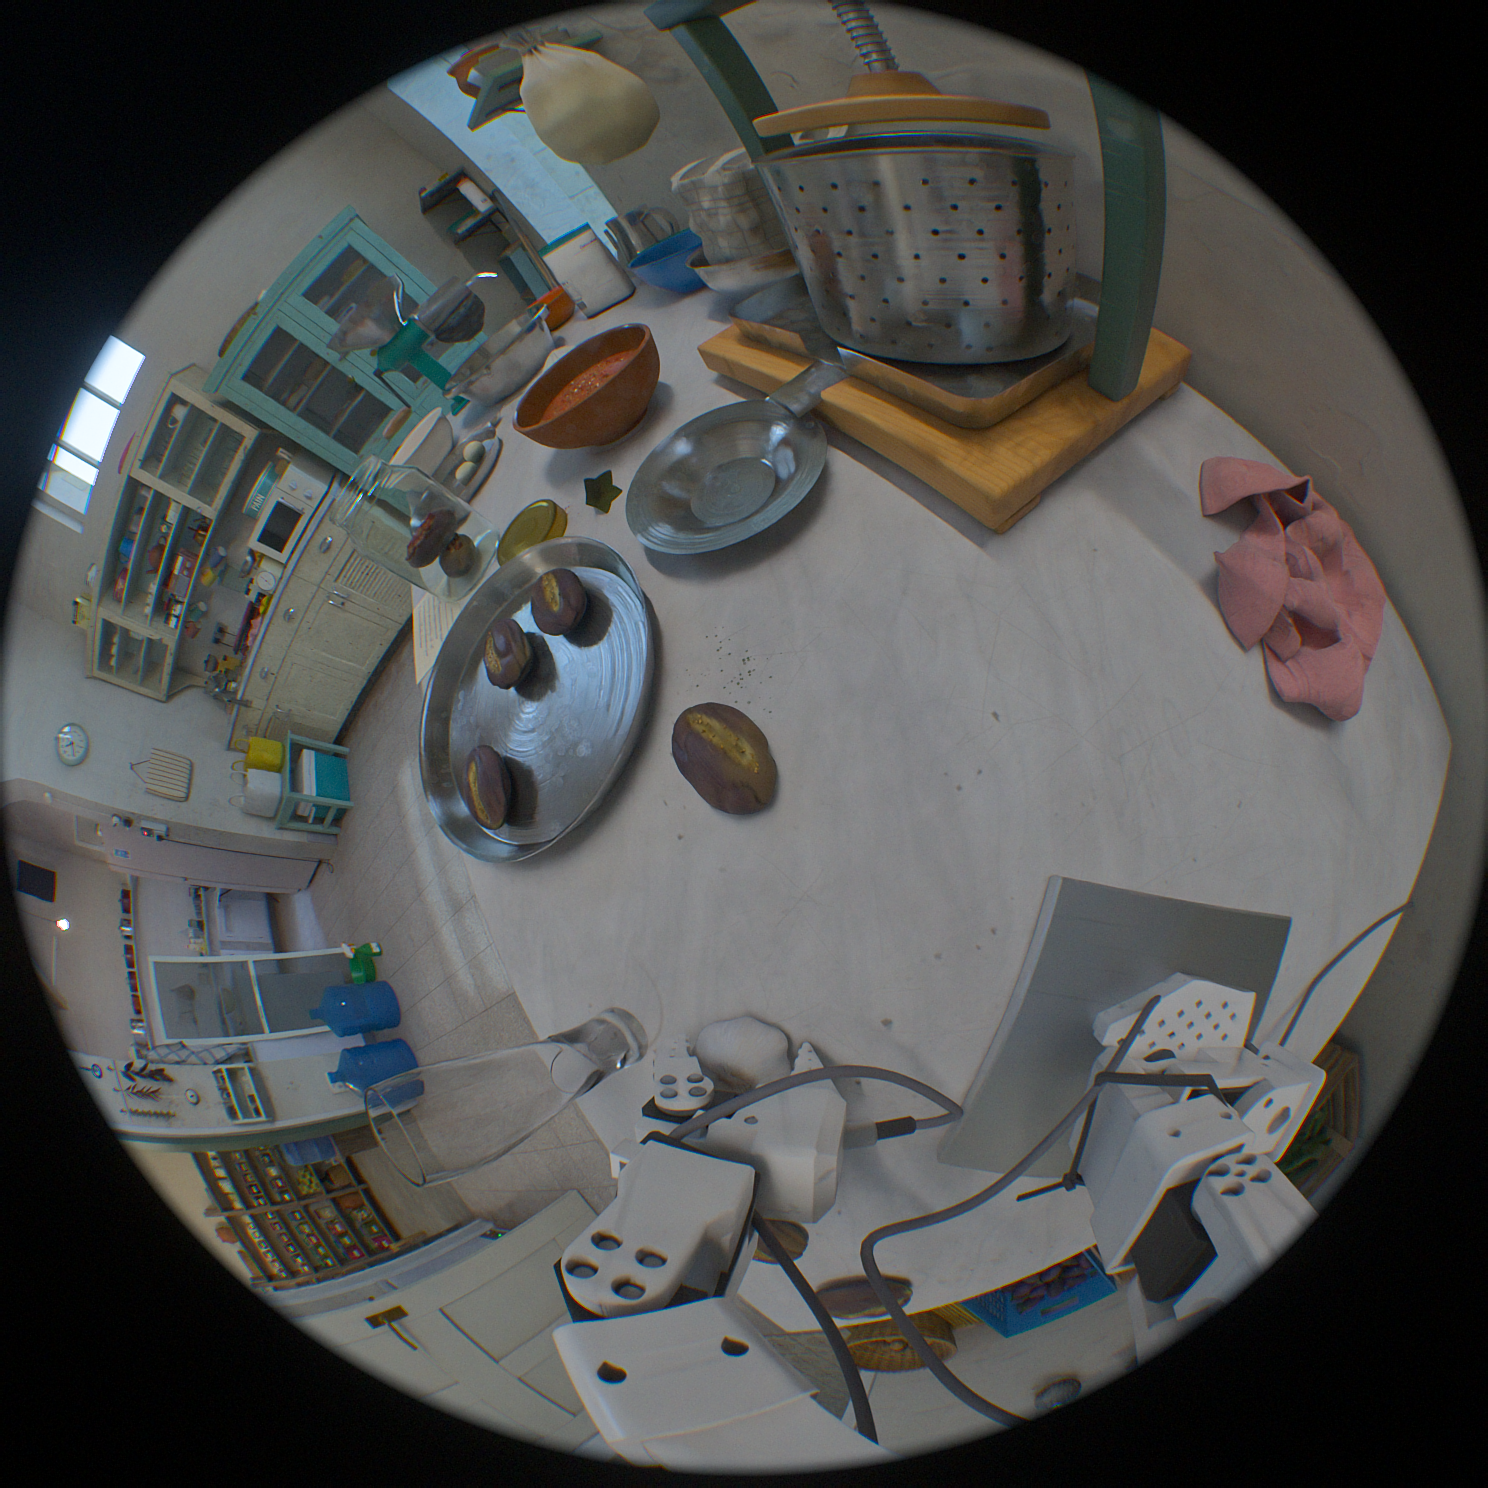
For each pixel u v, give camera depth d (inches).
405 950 61.99
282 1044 41.04
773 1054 6.67
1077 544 7.68
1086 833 6.61
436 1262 23.82
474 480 17.29
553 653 12.24
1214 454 6.25
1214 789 5.61
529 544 13.43
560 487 14.81
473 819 12.06
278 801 62.70
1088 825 6.63
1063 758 7.08
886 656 8.81
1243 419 5.76
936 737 8.09
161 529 26.17
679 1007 8.62
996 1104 5.40
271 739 69.98
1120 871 6.17
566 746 11.21
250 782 55.78
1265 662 5.36
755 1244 3.00
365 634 73.26
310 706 73.58
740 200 8.33
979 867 7.25
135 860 31.27
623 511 12.88
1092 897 5.84
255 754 59.97
